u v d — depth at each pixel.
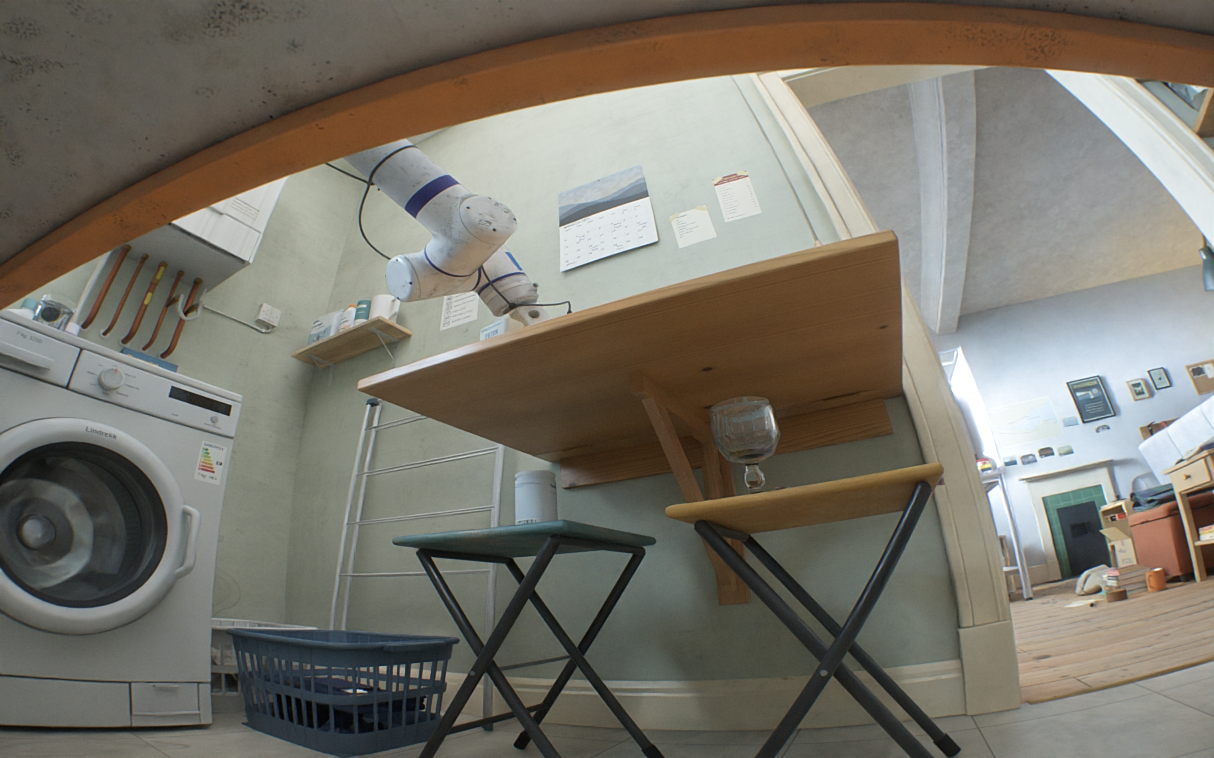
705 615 1.042
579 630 1.151
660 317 0.698
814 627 0.935
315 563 1.633
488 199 0.819
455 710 0.654
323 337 1.910
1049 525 3.504
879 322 0.722
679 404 0.984
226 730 0.818
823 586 0.959
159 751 0.608
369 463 1.631
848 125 2.443
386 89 0.211
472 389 0.896
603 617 0.892
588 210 1.648
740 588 1.012
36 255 0.263
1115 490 3.311
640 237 1.493
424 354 1.743
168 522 0.869
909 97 2.207
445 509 1.458
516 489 0.981
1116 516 2.292
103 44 0.158
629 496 1.224
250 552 1.597
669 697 0.988
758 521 0.711
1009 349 4.149
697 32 0.181
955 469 0.906
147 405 0.921
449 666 1.263
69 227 0.261
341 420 1.829
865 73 1.426
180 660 0.817
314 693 0.801
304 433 1.916
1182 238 3.011
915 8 0.168
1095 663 0.794
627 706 1.017
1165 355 3.363
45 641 0.611
